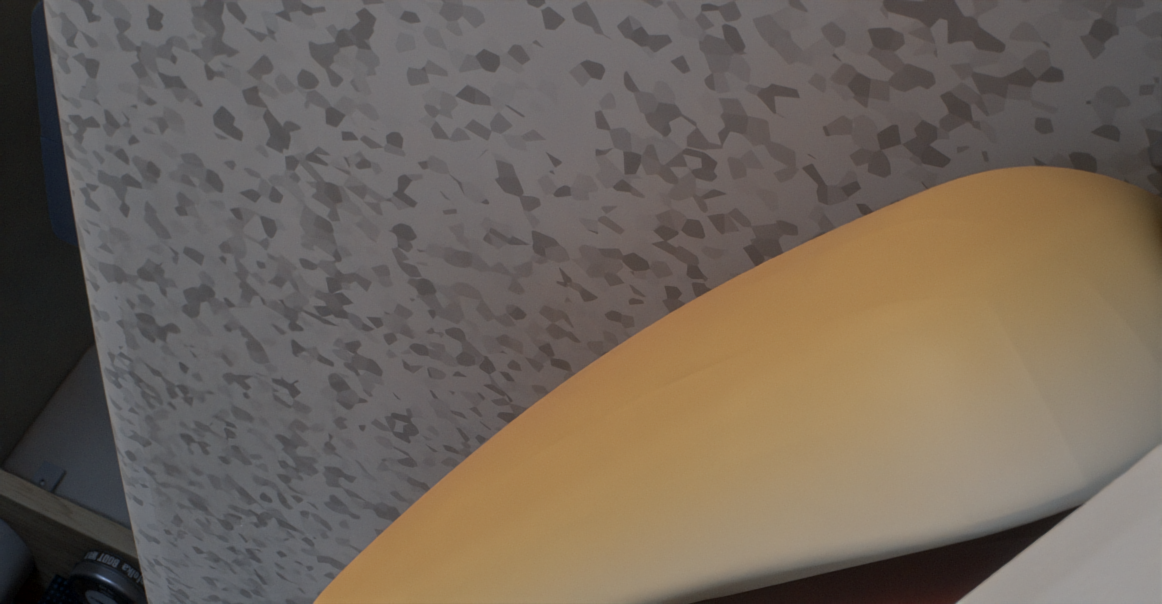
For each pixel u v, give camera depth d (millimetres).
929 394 90
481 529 141
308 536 227
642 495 118
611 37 131
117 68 157
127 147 167
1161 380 86
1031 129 123
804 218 141
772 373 104
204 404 207
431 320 174
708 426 111
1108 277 89
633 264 154
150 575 261
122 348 203
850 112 129
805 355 101
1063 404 86
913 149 130
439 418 189
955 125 126
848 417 96
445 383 183
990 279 90
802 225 142
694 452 112
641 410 120
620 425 123
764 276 115
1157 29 111
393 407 191
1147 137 119
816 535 101
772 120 133
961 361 89
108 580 1024
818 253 108
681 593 119
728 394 109
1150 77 114
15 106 1028
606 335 165
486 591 140
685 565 115
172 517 239
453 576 145
